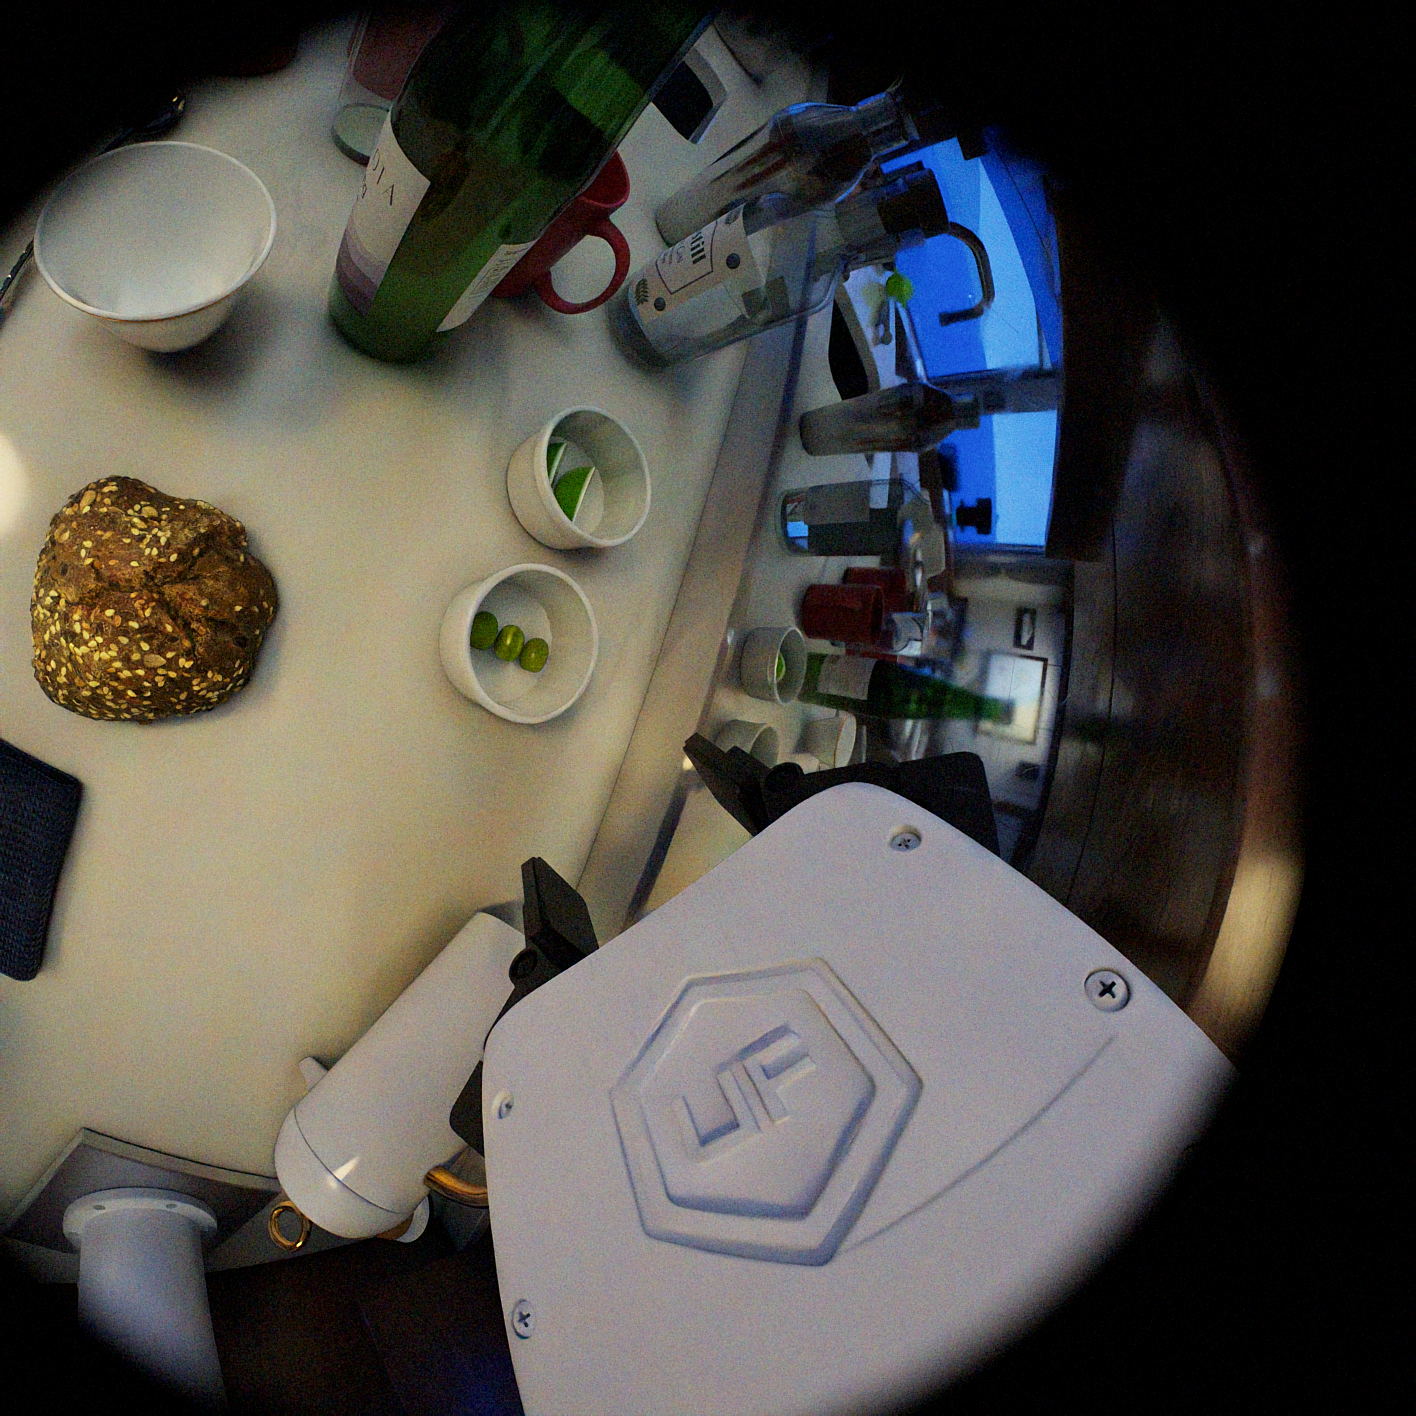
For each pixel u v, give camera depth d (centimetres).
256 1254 21.9
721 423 35.1
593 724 33.2
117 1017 15.5
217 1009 19.5
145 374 11.3
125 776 15.3
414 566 22.3
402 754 24.5
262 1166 22.1
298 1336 17.2
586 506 27.6
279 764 20.2
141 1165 14.8
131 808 15.6
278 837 20.8
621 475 26.3
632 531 25.4
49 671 10.8
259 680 18.7
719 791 13.2
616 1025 6.2
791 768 10.3
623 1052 5.7
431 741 25.4
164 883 17.1
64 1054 13.2
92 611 10.9
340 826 22.9
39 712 12.1
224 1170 19.8
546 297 20.3
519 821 30.9
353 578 20.5
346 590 20.4
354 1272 26.7
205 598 13.9
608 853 34.6
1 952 10.5
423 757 25.3
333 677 21.1
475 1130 7.9
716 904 6.9
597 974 7.3
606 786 35.7
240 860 19.6
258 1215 22.0
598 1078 5.5
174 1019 17.8
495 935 24.7
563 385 24.6
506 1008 10.6
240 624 15.8
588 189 14.5
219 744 18.1
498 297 20.0
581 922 13.8
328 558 19.4
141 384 11.3
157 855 16.7
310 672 20.3
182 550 12.8
